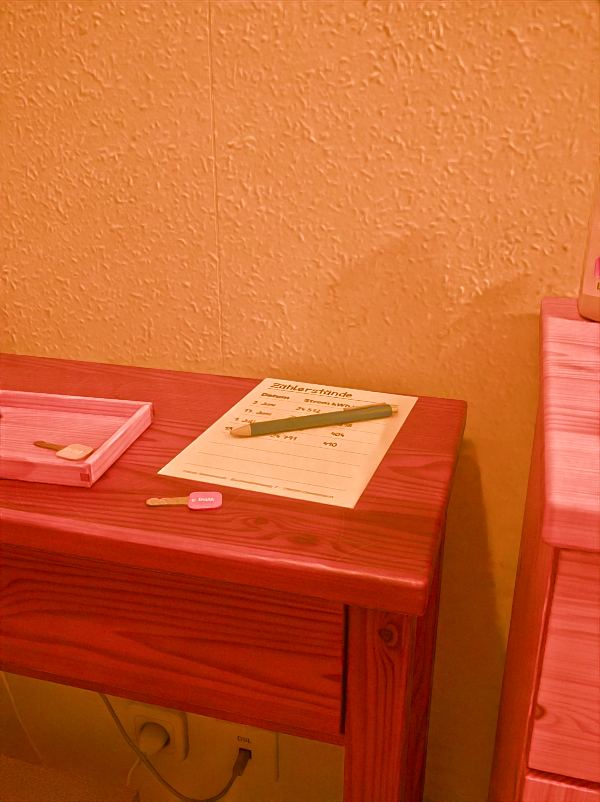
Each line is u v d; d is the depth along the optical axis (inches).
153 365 31.36
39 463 21.25
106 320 31.19
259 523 19.60
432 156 25.50
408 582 17.37
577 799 15.38
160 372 29.85
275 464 22.60
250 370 30.25
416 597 17.38
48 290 31.41
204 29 25.98
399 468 22.43
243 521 19.68
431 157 25.52
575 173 24.52
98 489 21.22
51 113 28.57
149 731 38.37
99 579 20.76
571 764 15.10
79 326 31.64
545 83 23.82
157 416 25.90
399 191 26.20
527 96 24.09
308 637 19.55
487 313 26.91
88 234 29.98
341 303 28.23
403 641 18.99
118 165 28.60
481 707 33.21
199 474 22.01
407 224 26.54
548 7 23.06
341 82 25.42
